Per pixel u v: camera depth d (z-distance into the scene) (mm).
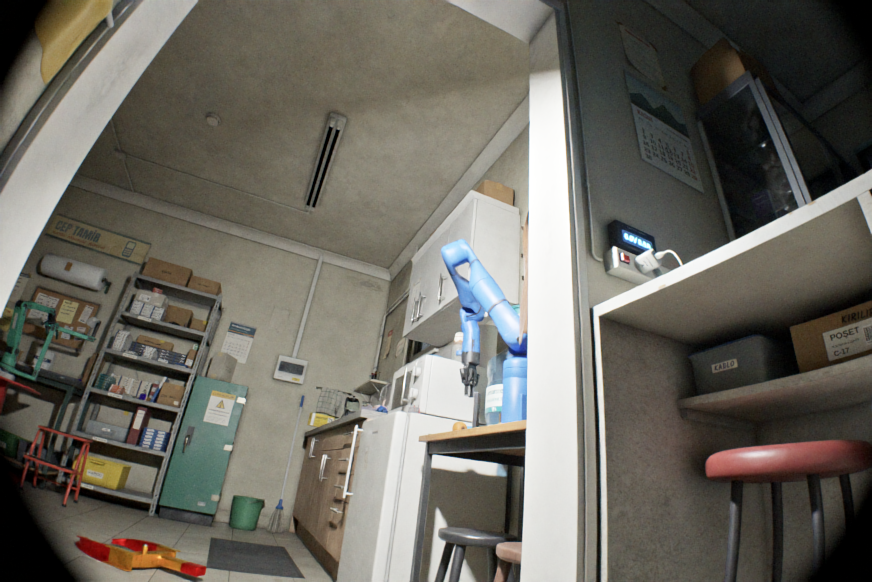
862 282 632
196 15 2305
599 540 696
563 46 1307
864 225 505
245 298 4250
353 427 2406
